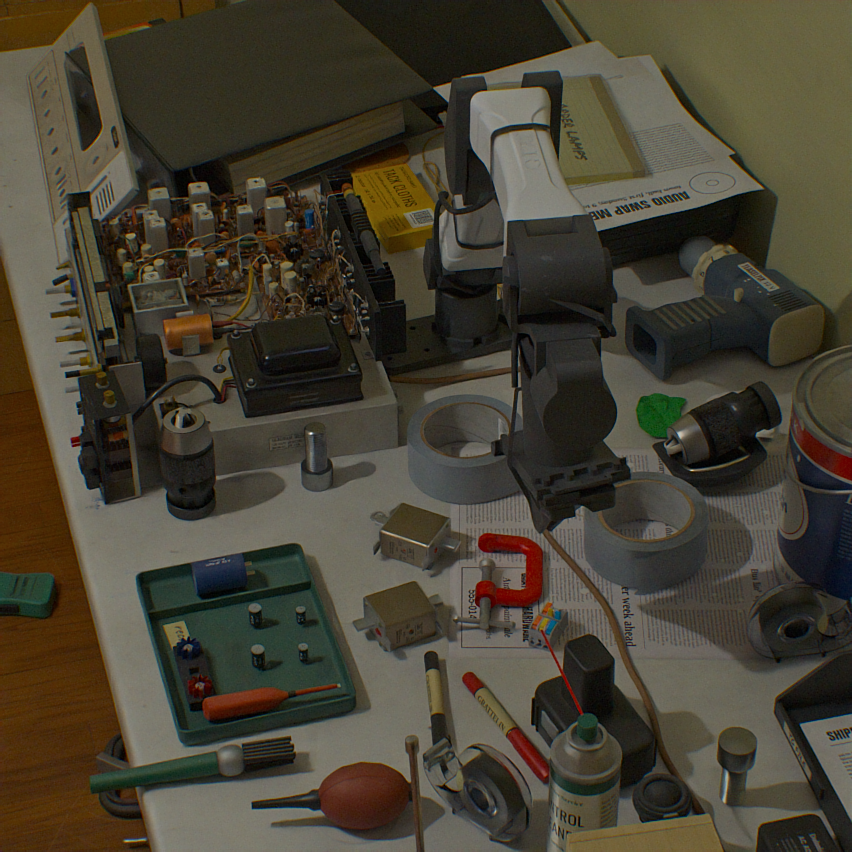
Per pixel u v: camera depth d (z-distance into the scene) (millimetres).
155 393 2078
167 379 2144
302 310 2204
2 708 2914
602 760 1637
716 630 1944
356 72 2555
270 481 2108
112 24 3245
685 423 2070
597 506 1777
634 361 2255
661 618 1956
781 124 2296
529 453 1786
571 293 1703
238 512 2072
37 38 3224
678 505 2027
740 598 1976
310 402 2104
